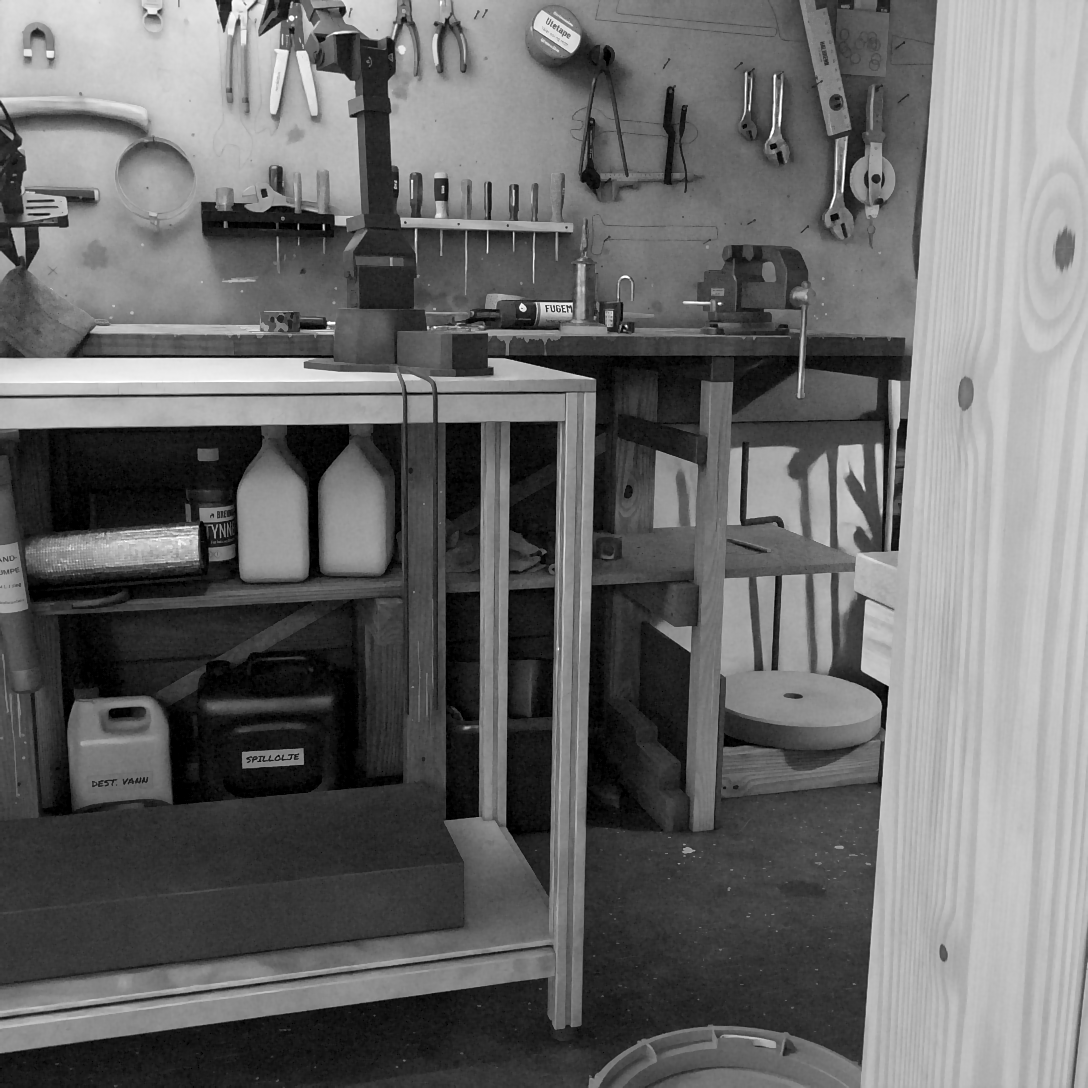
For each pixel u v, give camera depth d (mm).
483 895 1922
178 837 1870
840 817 2599
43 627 2514
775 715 2737
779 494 3059
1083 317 526
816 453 3075
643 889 2273
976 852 613
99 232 2446
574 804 1748
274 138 2503
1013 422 573
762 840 2484
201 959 1727
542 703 2791
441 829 1912
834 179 2841
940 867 643
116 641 2711
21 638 2034
